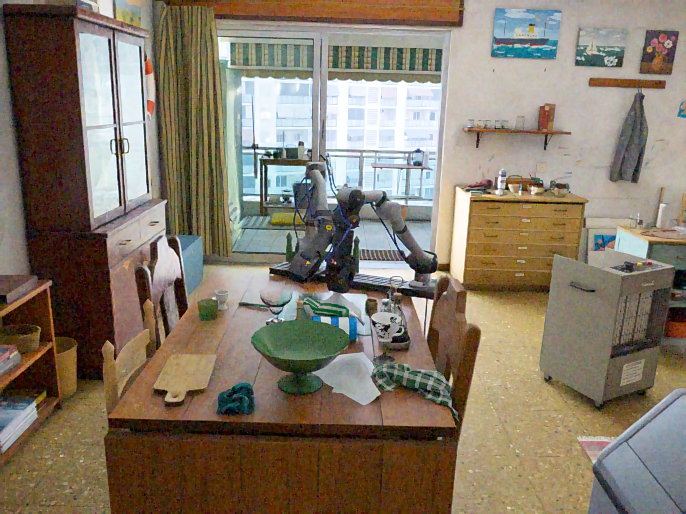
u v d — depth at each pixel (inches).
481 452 101.81
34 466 94.14
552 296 123.59
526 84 194.51
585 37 189.53
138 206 142.60
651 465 51.99
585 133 198.69
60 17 104.92
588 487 93.13
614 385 115.47
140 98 145.23
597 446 103.94
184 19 184.54
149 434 54.91
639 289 111.58
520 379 129.31
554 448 103.56
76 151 111.21
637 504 50.27
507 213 181.56
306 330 65.82
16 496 86.98
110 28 122.60
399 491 55.64
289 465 54.90
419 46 280.18
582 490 92.36
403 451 54.50
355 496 55.79
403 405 58.96
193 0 182.84
